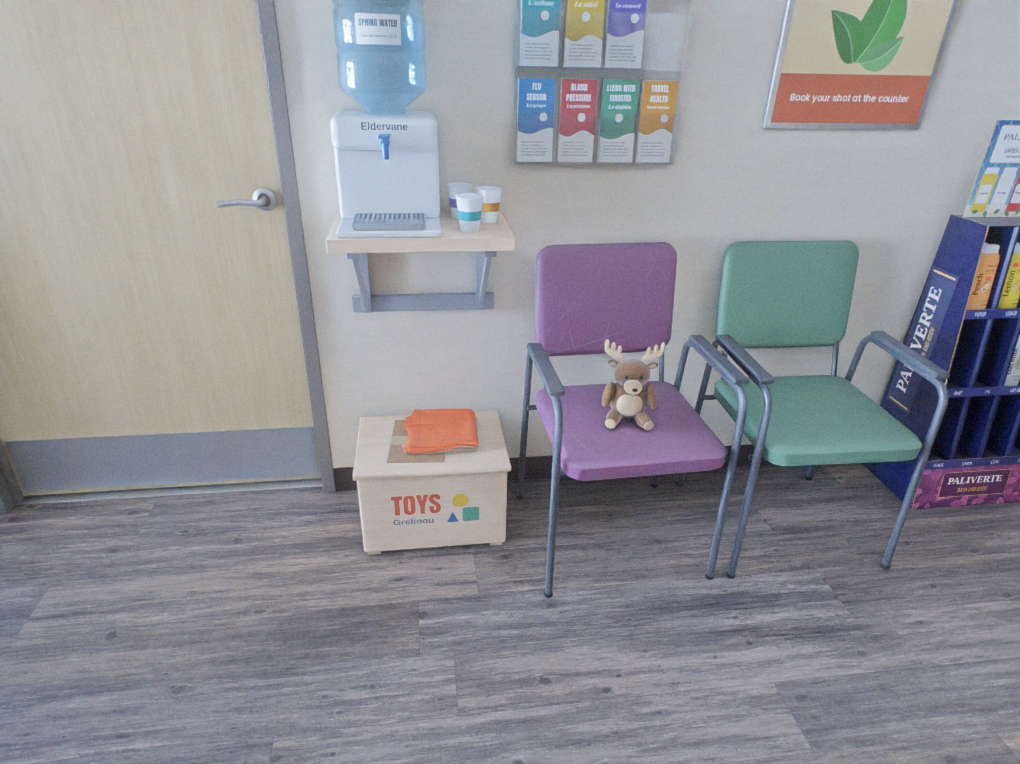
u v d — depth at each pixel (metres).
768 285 2.033
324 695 1.578
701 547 2.078
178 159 1.786
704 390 2.122
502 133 1.803
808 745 1.498
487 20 1.669
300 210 1.821
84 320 1.958
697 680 1.642
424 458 1.916
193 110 1.736
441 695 1.586
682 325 2.164
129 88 1.693
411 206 1.701
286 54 1.645
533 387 2.198
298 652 1.686
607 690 1.610
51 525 2.095
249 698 1.567
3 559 1.957
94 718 1.514
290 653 1.683
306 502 2.228
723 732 1.520
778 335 2.091
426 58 1.691
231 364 2.086
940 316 2.113
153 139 1.755
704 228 2.014
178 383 2.092
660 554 2.044
